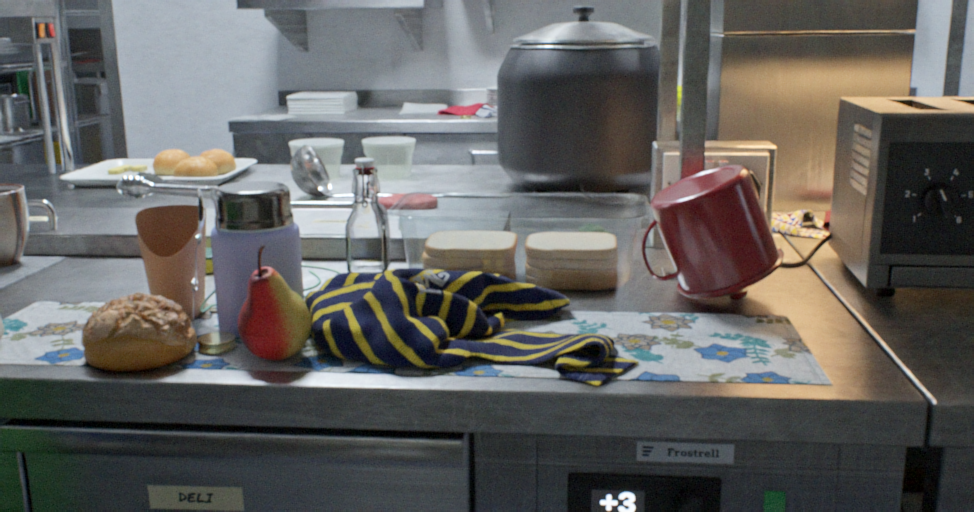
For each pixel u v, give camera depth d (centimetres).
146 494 98.6
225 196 100.8
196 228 113.3
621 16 359.8
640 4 358.0
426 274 104.8
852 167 122.4
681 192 111.9
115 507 99.3
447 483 94.8
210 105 384.3
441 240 124.2
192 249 108.3
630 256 136.8
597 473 92.9
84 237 140.3
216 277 103.5
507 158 184.8
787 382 89.3
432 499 95.4
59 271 132.7
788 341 100.4
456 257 120.4
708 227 107.8
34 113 608.3
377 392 89.9
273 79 379.1
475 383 90.3
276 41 375.3
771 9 159.2
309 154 187.2
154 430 93.0
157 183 190.6
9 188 136.7
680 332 103.7
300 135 326.8
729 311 111.1
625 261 134.1
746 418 86.8
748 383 89.5
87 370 95.0
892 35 158.2
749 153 136.1
